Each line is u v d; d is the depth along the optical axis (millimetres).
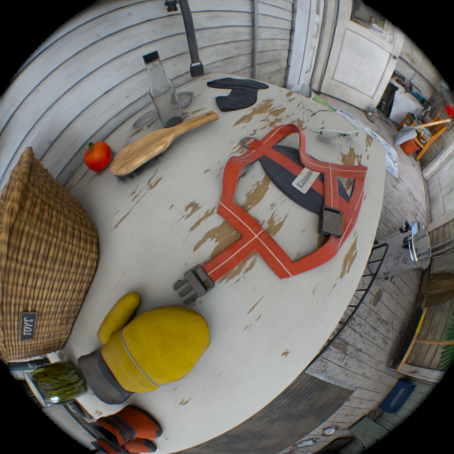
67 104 159
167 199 226
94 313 173
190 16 122
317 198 211
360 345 589
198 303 178
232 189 208
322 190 215
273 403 522
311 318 163
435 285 396
